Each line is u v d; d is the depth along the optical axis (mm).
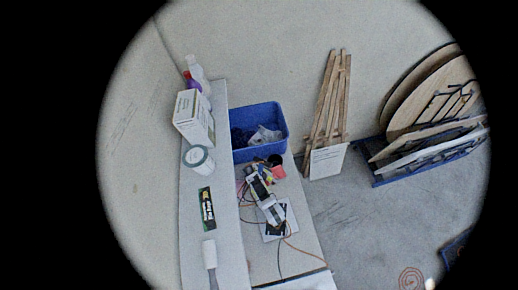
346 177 2254
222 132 905
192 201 717
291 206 1183
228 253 619
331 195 2131
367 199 2106
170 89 849
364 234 1898
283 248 1049
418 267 1690
